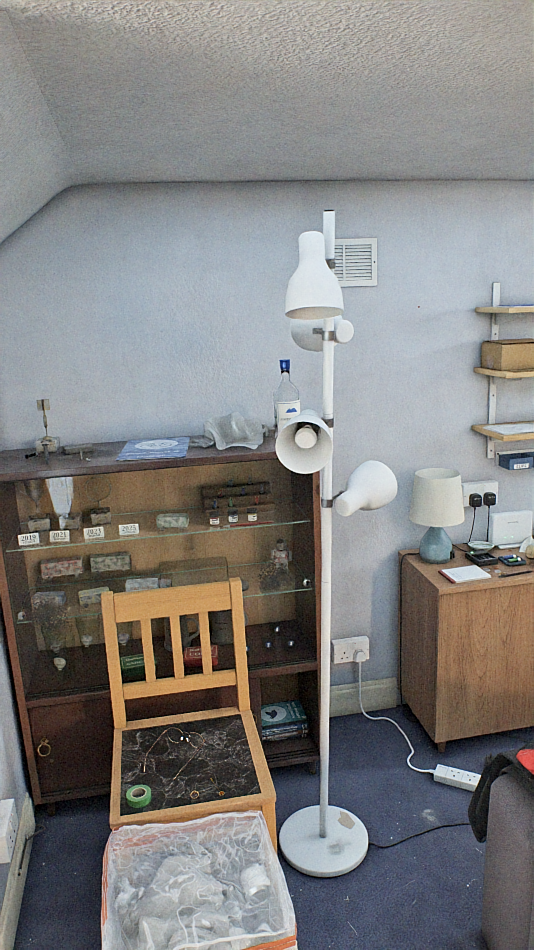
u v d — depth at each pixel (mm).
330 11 915
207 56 1069
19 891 1938
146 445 2228
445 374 2534
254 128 1542
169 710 2253
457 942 1771
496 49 1082
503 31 1006
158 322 2295
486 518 2712
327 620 1834
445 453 2611
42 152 1622
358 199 2323
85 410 2318
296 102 1347
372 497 1738
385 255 2386
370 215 2343
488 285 2484
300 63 1120
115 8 875
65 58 1046
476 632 2367
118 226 2199
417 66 1155
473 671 2404
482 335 2525
